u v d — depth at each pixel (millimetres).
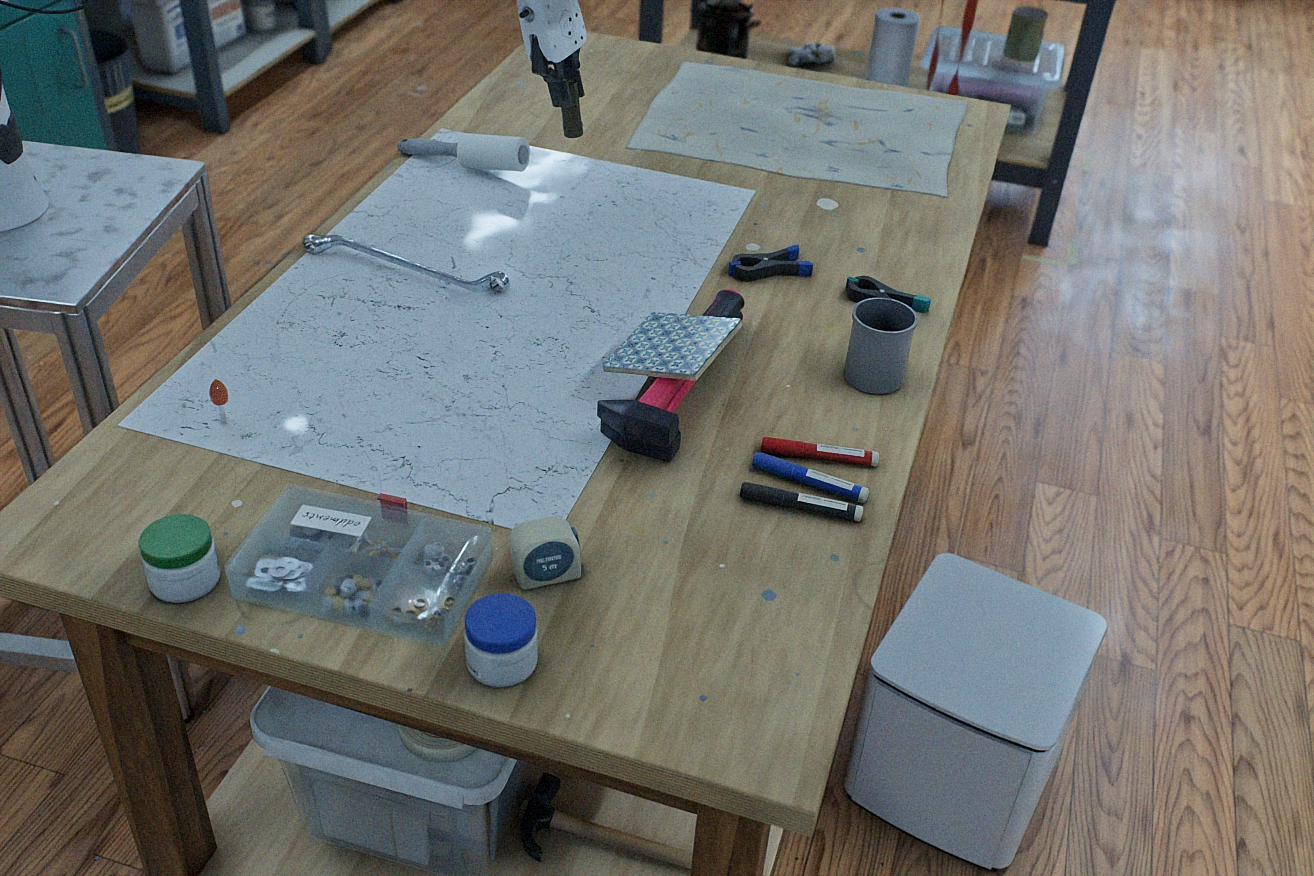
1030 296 3487
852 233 1951
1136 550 2717
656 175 2062
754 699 1236
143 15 3892
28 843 2051
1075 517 2789
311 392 1573
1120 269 3623
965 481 2864
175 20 3938
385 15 4786
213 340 1646
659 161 2102
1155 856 2139
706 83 2350
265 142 3948
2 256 1788
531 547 1295
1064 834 2161
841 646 1295
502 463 1487
